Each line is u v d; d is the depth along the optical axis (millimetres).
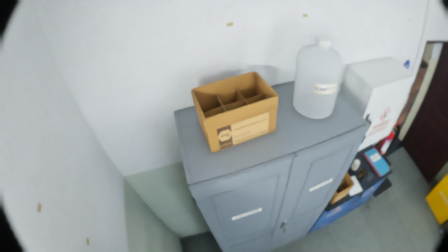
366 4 1014
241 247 1639
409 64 1537
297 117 1038
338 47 1186
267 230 1492
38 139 550
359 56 1284
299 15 984
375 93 1139
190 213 1964
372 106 1219
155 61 941
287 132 977
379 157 1939
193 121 1080
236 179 862
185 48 947
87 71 845
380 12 1073
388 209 2292
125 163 1295
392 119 1470
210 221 1075
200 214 2032
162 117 1158
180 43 924
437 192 1909
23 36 472
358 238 2125
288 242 2119
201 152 939
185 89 1090
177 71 1011
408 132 2820
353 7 1013
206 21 891
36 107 566
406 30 1239
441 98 1945
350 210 2275
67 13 635
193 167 887
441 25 1319
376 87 1108
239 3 874
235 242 1478
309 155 920
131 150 1241
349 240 2138
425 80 2256
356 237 2142
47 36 650
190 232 2297
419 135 2538
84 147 922
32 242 339
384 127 1497
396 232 2011
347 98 1386
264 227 1413
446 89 1811
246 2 878
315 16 1008
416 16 1162
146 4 757
